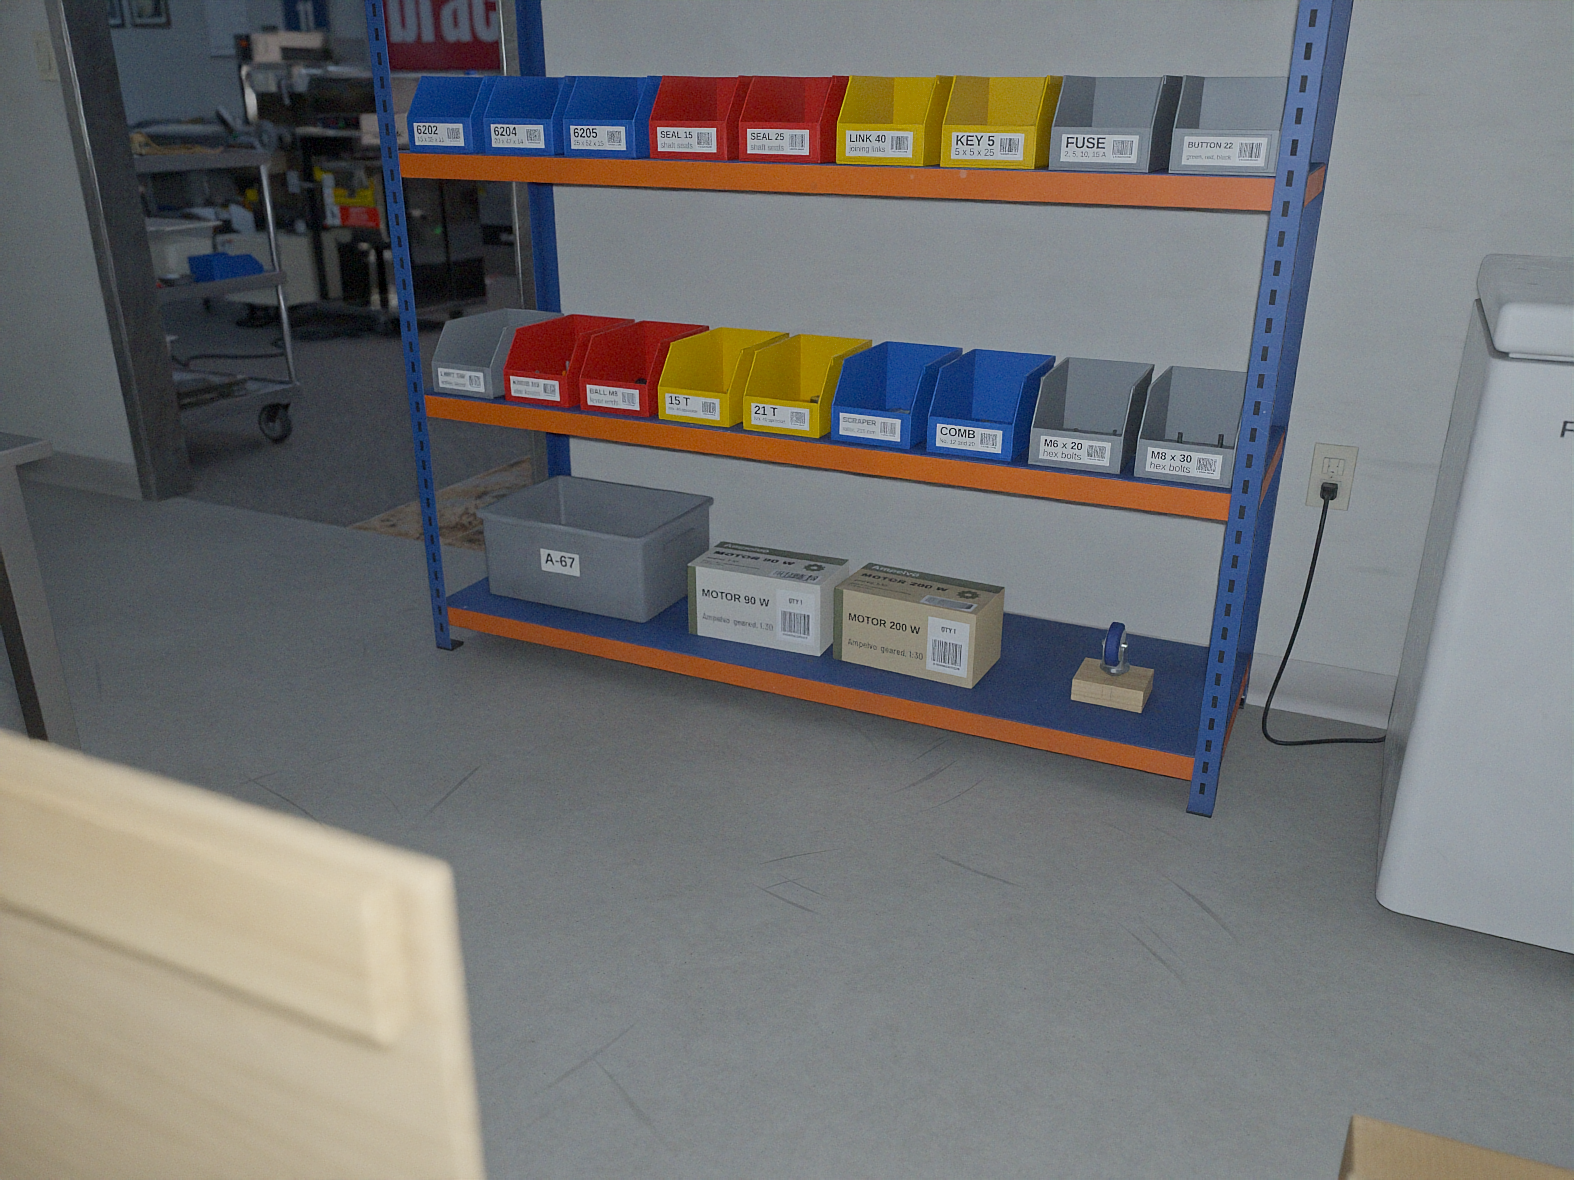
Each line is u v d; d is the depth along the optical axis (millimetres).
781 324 2527
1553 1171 1153
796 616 2310
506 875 1840
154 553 3113
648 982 1620
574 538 2457
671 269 2590
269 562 3058
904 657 2240
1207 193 1692
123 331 3321
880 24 2248
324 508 3457
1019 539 2468
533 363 2390
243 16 9351
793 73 2344
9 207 3360
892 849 1908
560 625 2450
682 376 2253
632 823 1973
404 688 2415
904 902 1783
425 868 494
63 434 3584
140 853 525
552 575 2513
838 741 2226
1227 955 1677
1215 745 1949
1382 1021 1558
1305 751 2200
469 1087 534
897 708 2173
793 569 2345
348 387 4874
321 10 9015
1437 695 1579
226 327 6099
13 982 651
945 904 1779
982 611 2173
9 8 3118
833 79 1924
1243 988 1615
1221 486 1839
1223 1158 1356
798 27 2312
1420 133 1960
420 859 1877
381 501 3518
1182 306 2194
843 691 2208
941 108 1897
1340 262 2067
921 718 2159
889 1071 1474
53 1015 645
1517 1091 1450
